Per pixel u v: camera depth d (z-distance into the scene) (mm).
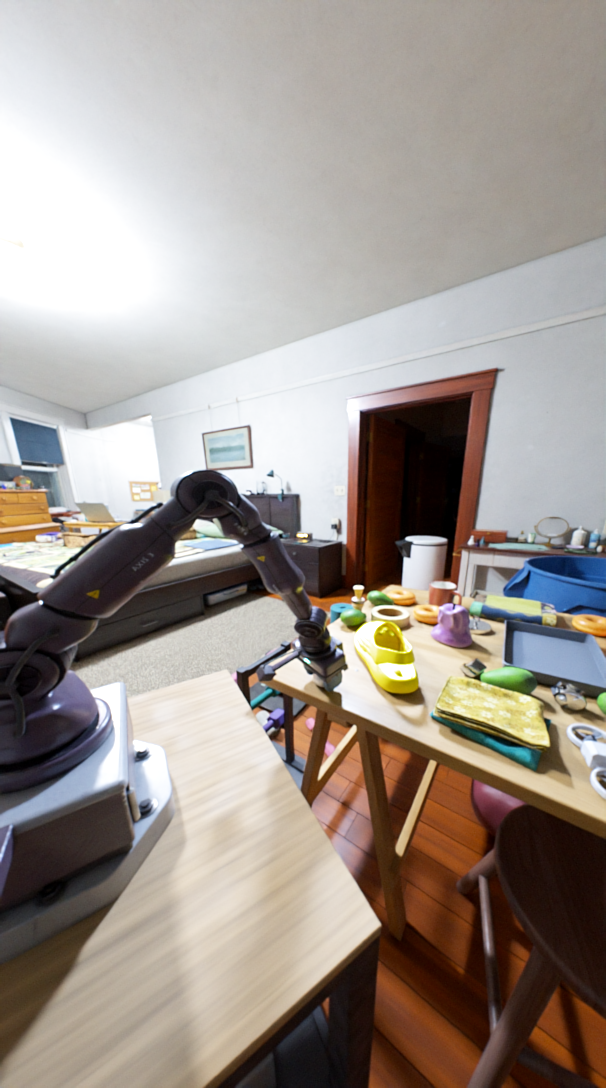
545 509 2109
